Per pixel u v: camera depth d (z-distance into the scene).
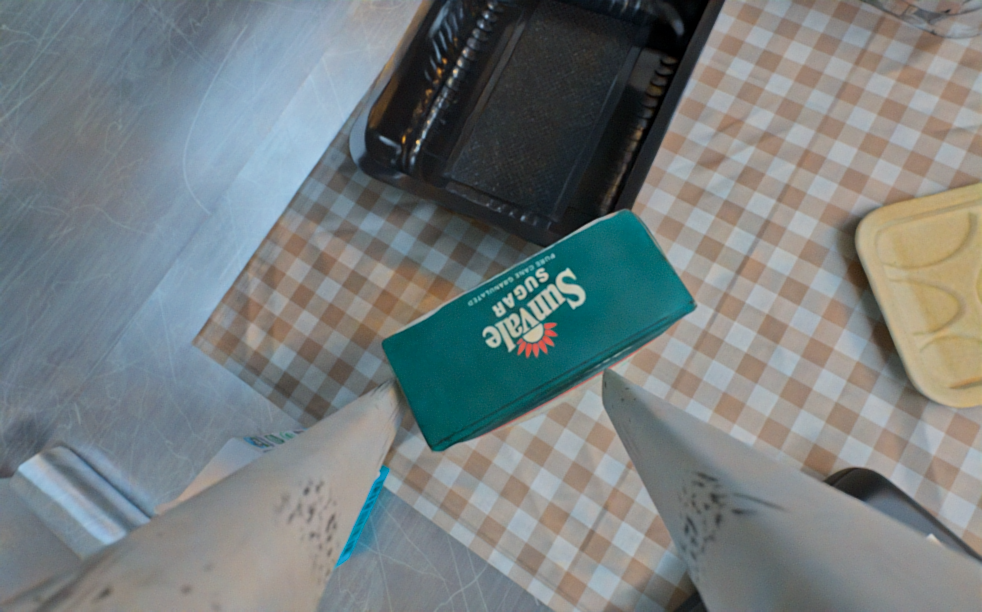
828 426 0.293
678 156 0.340
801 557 0.067
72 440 0.358
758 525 0.076
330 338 0.347
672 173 0.338
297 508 0.086
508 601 0.297
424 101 0.359
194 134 0.338
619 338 0.147
